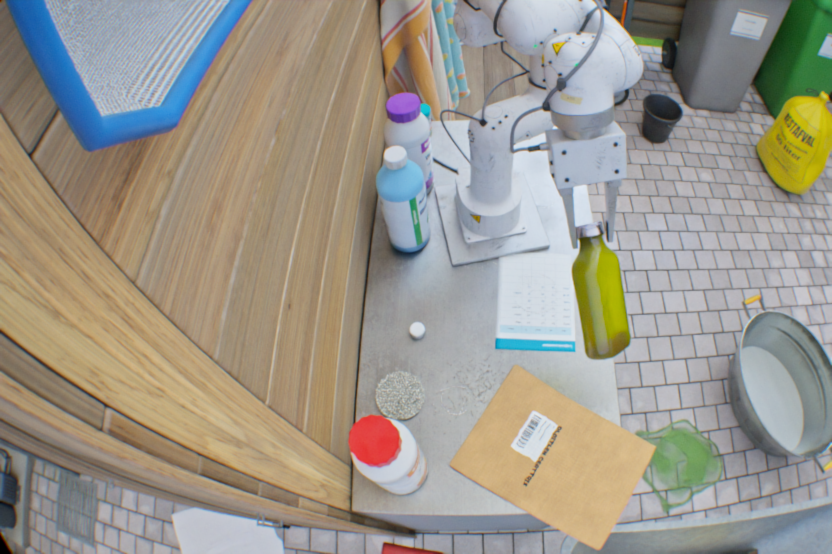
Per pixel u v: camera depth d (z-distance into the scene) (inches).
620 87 21.50
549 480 30.79
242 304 16.97
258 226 18.54
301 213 23.93
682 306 76.81
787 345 68.42
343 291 32.08
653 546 41.18
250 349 17.48
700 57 90.54
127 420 9.36
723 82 94.35
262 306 18.87
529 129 32.97
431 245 40.43
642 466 31.21
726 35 83.20
